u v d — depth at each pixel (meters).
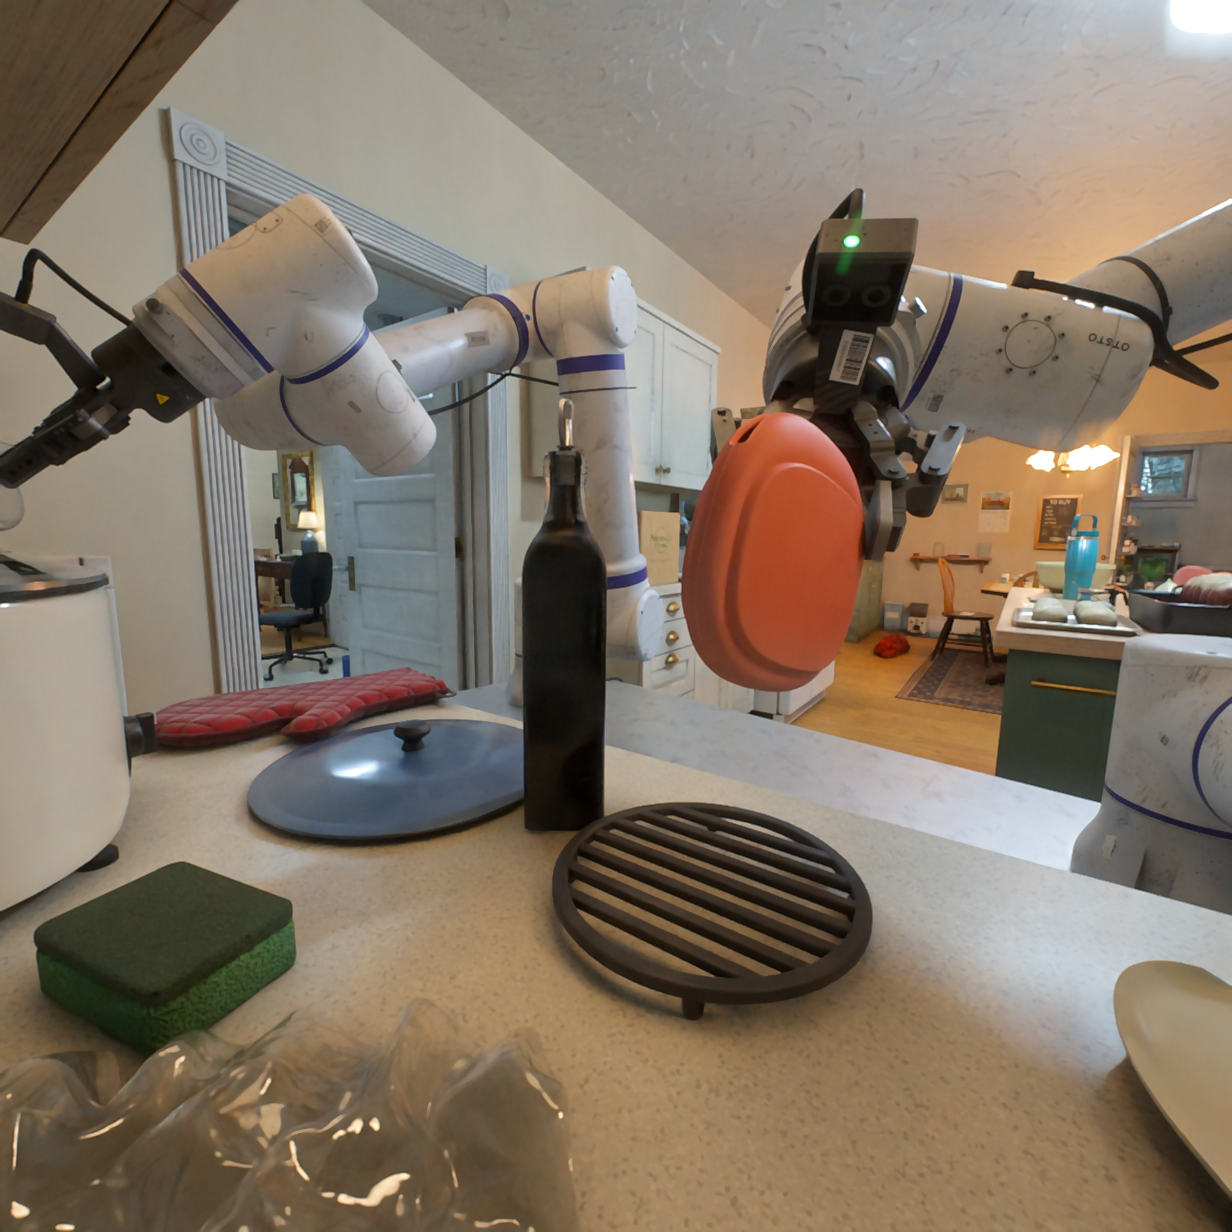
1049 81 2.072
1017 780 1.400
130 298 1.411
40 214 0.458
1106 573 2.171
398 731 0.500
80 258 1.332
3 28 0.285
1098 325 0.391
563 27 1.876
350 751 0.508
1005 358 0.400
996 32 1.874
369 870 0.366
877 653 5.461
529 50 1.968
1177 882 0.574
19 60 0.304
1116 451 5.768
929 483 0.276
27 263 0.463
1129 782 0.617
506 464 2.434
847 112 2.237
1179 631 1.262
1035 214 2.924
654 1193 0.189
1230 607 1.202
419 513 2.593
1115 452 5.773
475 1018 0.256
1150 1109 0.219
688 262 3.491
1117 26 1.846
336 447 5.207
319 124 1.727
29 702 0.308
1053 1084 0.229
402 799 0.431
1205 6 1.445
